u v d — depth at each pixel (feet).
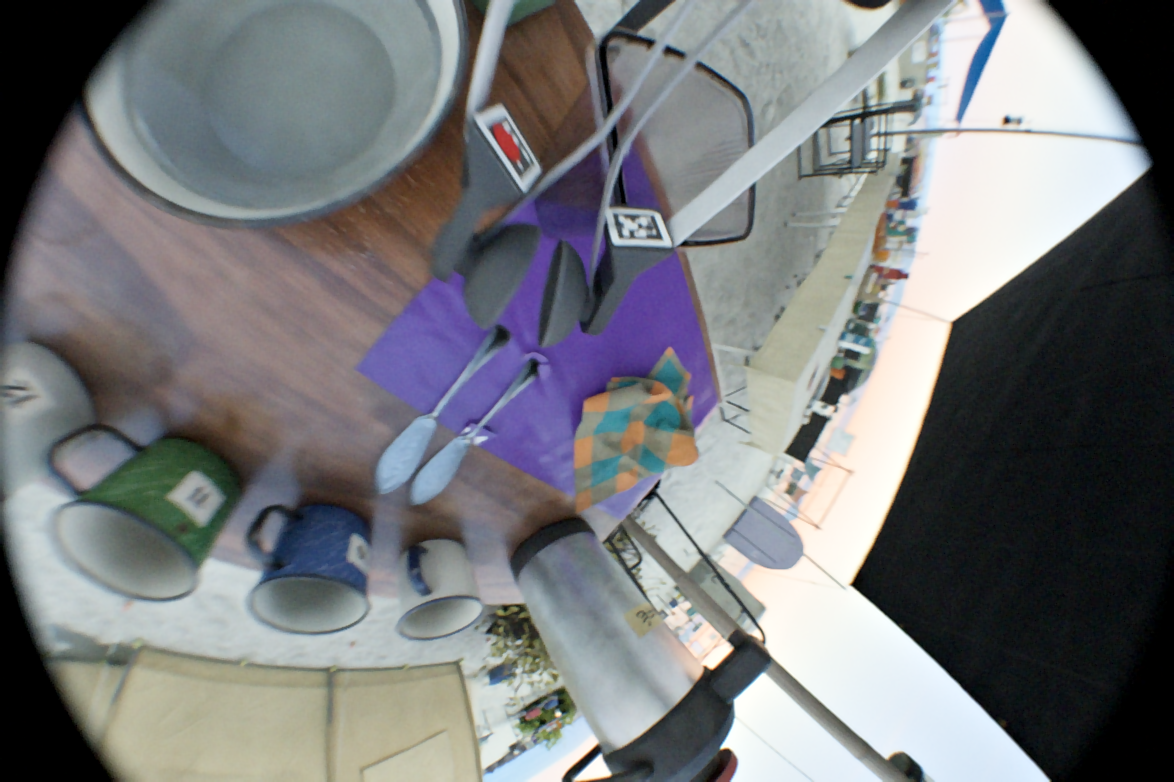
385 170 0.245
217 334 0.254
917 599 3.253
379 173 0.251
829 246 3.750
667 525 9.159
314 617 0.407
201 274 0.199
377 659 3.644
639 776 0.355
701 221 0.190
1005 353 3.063
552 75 0.382
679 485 7.941
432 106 0.252
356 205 0.335
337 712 2.388
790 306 3.569
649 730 0.460
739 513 19.842
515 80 0.356
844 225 3.765
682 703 0.510
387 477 0.587
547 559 0.980
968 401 4.022
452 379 0.616
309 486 0.477
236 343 0.286
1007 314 3.283
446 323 0.550
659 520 8.367
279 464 0.414
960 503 3.217
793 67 2.961
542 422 0.850
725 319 5.357
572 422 0.929
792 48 2.663
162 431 0.207
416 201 0.397
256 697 1.527
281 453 0.411
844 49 3.432
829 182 6.054
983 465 2.931
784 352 3.217
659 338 1.002
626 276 0.224
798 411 3.864
